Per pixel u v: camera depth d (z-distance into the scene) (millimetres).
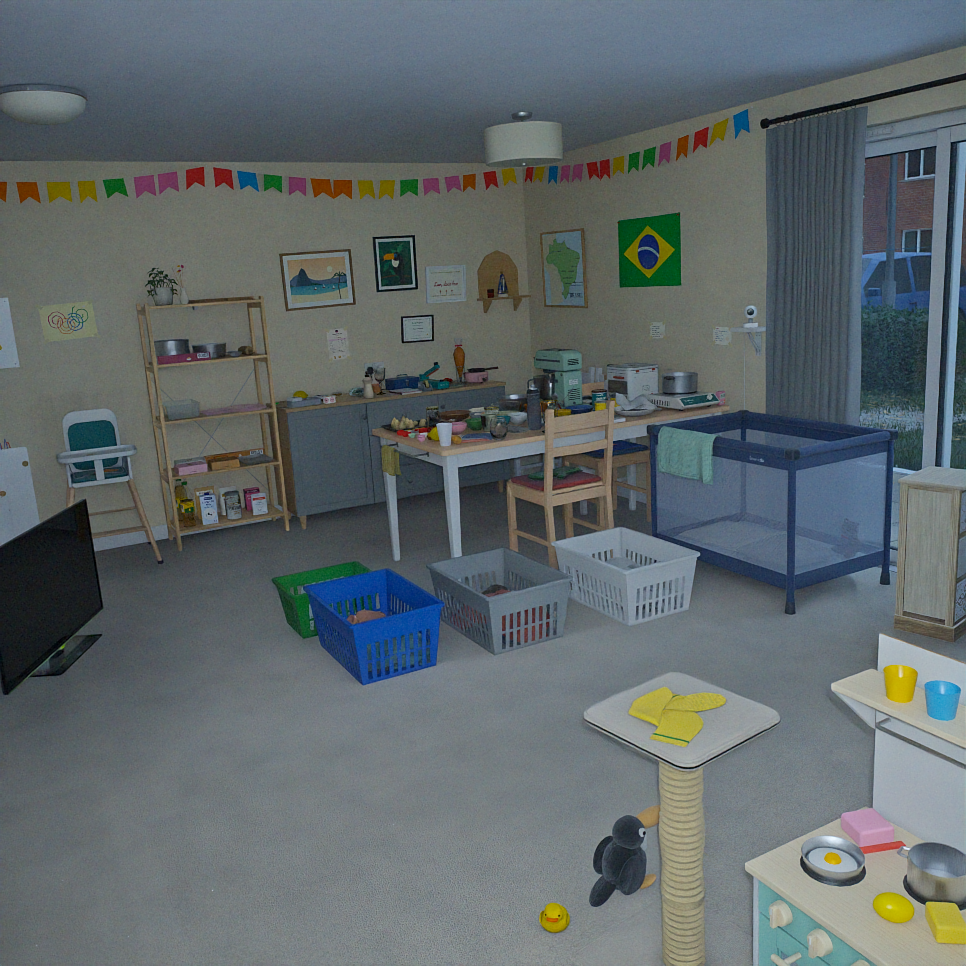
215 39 2966
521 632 3818
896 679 1474
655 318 5697
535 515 5947
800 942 1480
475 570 4280
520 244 6842
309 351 6195
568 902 2273
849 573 4192
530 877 2376
